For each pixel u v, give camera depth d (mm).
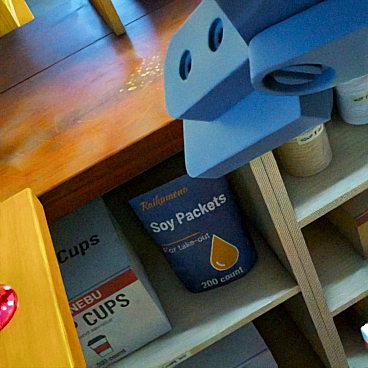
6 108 962
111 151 746
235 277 1081
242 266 1074
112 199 1410
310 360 1306
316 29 65
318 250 1218
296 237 961
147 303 1000
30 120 896
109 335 1005
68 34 1112
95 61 971
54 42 1107
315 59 68
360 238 1116
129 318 1002
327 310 1086
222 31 92
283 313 1430
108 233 1036
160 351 1023
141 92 833
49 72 1008
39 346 498
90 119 828
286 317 1418
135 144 747
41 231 629
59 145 806
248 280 1073
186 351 1004
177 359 1005
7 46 1191
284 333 1386
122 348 1031
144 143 751
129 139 751
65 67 998
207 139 107
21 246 614
